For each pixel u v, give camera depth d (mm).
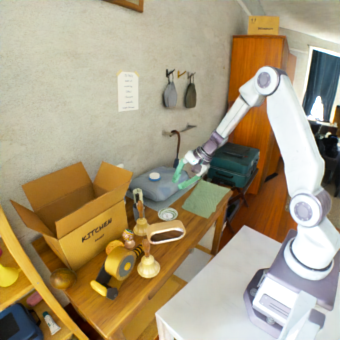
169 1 982
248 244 727
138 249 678
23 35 475
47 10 503
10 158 572
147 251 587
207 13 1361
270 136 2035
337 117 4013
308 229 356
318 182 349
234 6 1743
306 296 311
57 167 754
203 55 1500
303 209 351
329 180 2803
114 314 476
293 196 379
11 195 601
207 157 604
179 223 765
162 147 1383
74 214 499
